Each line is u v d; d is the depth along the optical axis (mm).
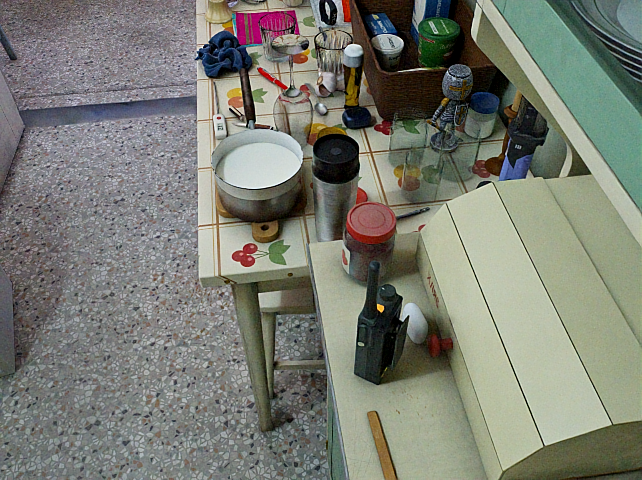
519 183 792
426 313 836
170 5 3223
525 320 665
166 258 2029
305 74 1434
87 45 2950
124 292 1933
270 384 1627
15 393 1695
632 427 583
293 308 1364
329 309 841
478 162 1218
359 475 686
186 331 1833
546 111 759
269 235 1061
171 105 2606
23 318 1866
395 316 705
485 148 1248
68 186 2269
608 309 656
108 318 1865
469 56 1372
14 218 2156
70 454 1577
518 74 711
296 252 1057
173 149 2414
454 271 761
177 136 2470
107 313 1878
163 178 2298
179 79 2750
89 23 3095
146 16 3143
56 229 2120
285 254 1054
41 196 2233
